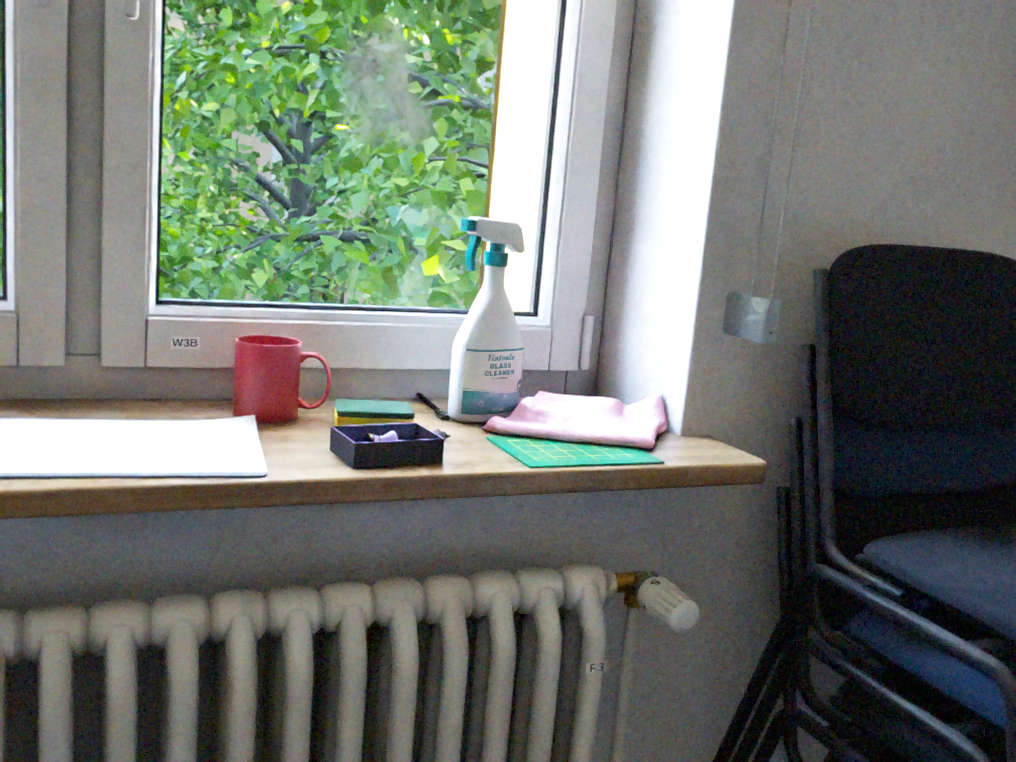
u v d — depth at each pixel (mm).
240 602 1078
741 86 1309
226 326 1326
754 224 1361
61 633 999
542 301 1525
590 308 1562
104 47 1205
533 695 1215
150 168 1254
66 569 1097
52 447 1057
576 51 1446
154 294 1298
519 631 1282
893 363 1336
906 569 1175
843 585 1203
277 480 1028
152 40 1225
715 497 1430
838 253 1428
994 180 1517
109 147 1227
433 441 1132
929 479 1397
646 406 1421
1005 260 1437
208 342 1321
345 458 1109
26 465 989
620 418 1358
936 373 1368
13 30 1166
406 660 1123
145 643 1040
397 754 1143
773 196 1364
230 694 1056
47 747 985
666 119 1418
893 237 1462
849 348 1304
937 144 1458
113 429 1147
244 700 1053
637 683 1444
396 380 1459
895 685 1267
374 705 1224
